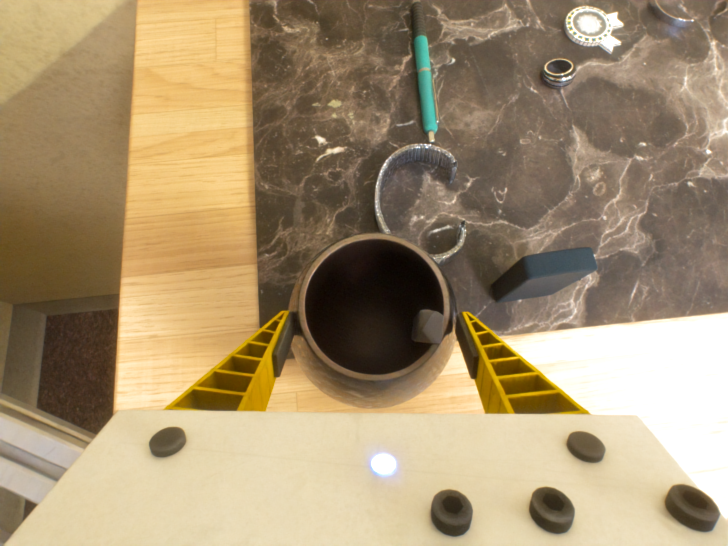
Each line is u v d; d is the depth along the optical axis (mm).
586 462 70
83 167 543
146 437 75
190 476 67
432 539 58
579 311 258
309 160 284
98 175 563
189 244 270
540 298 260
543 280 212
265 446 73
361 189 279
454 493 61
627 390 248
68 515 61
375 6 322
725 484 235
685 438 241
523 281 211
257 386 123
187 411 82
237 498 64
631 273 265
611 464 70
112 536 58
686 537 58
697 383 250
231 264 267
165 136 292
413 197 277
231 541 57
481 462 70
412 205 276
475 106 298
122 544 57
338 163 284
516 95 301
